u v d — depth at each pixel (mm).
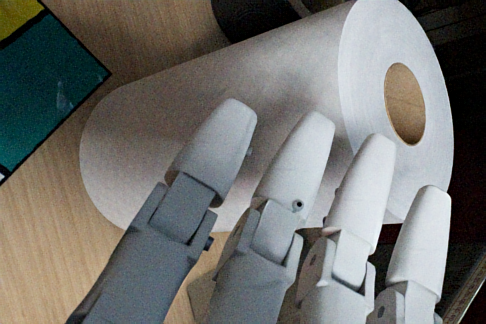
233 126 111
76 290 327
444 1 1781
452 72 2414
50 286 315
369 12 249
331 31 230
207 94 270
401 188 241
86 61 362
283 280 98
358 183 126
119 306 74
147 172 299
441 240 127
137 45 401
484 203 1727
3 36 320
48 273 315
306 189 115
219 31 478
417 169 259
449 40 2271
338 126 214
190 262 90
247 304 88
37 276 310
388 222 247
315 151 122
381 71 247
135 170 306
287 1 421
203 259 413
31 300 305
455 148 1610
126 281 78
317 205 243
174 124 282
